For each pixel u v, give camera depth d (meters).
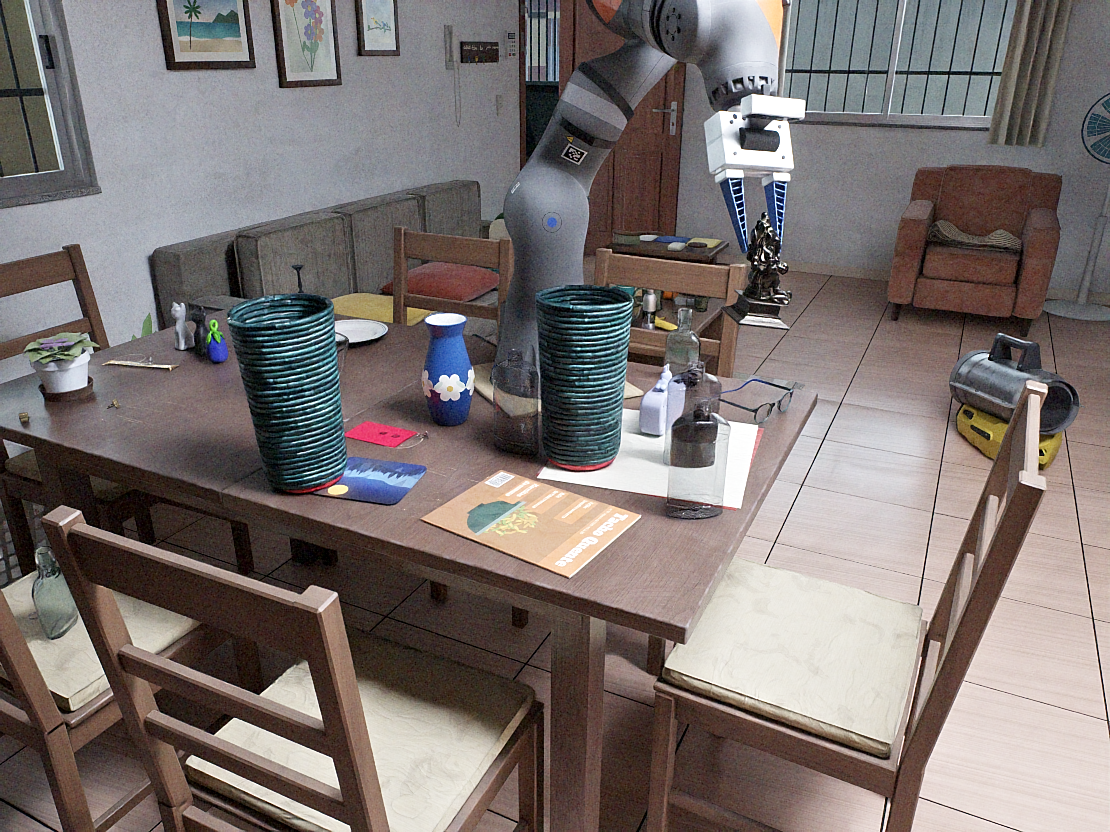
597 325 1.340
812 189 5.746
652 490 1.403
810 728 1.339
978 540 1.356
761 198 5.918
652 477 1.446
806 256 5.919
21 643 1.275
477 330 3.604
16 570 2.530
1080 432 3.465
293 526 1.352
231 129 3.357
